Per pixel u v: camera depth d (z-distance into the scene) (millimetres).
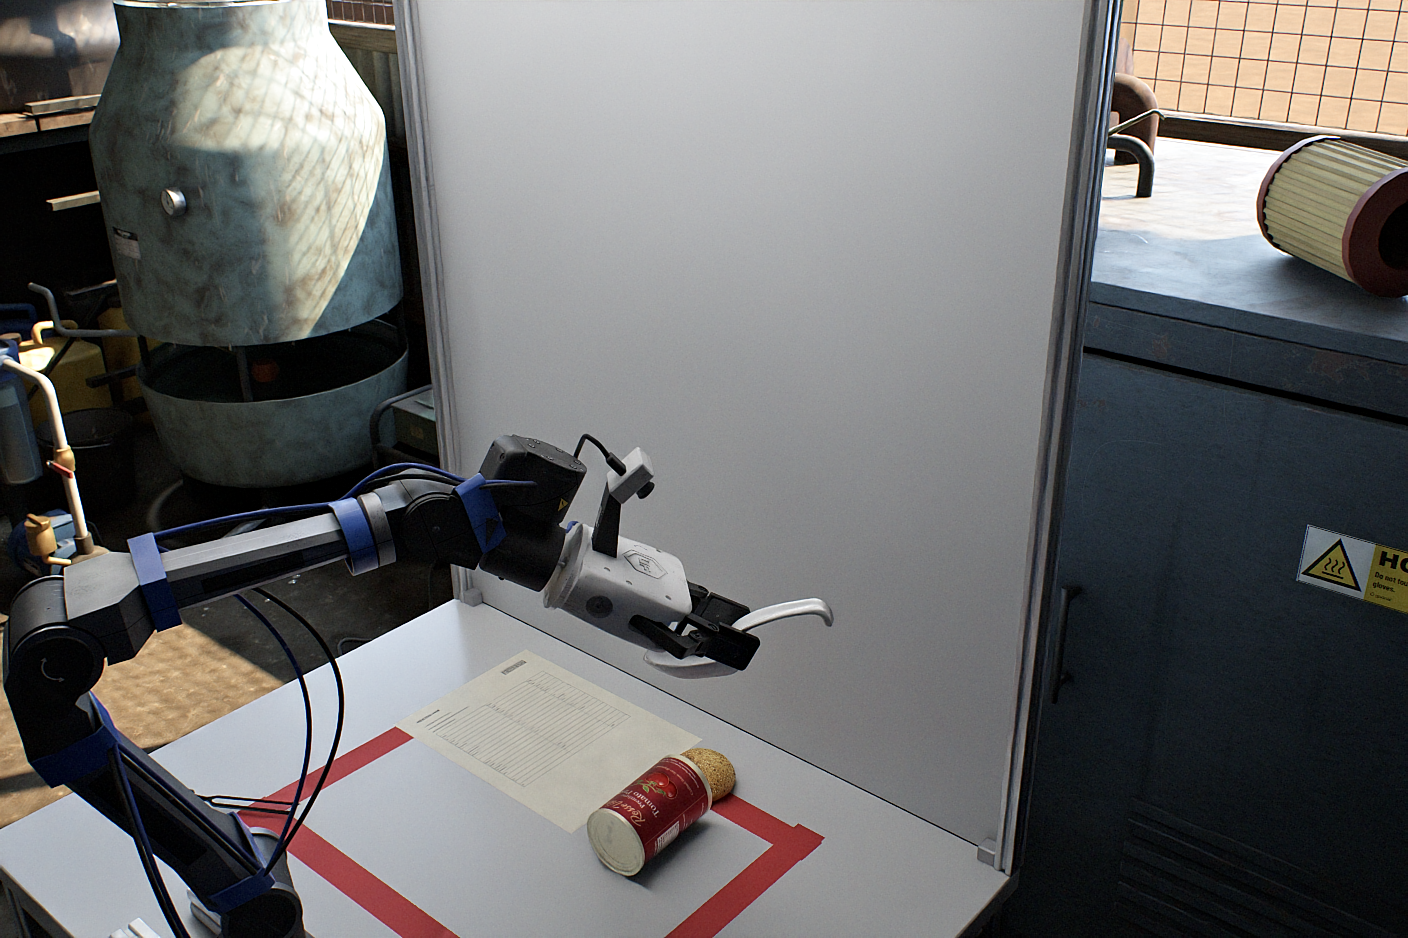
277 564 972
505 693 1618
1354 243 1433
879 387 1254
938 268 1168
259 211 3331
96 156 3386
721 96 1263
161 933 1266
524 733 1545
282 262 3401
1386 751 1479
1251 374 1456
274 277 3408
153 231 3353
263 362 3824
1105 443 1575
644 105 1330
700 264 1351
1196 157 2136
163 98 3259
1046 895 1868
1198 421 1492
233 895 1035
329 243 3459
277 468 3643
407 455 3376
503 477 1027
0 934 2399
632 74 1327
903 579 1312
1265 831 1611
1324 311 1433
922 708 1352
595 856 1356
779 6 1187
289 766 1495
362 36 3876
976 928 1286
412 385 4386
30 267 4926
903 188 1165
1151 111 1506
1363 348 1372
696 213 1332
